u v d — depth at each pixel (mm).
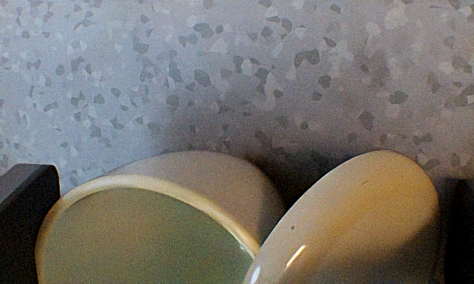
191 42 126
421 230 106
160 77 131
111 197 117
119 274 124
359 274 95
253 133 128
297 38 119
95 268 119
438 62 112
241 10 120
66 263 112
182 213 136
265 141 128
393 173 97
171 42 127
